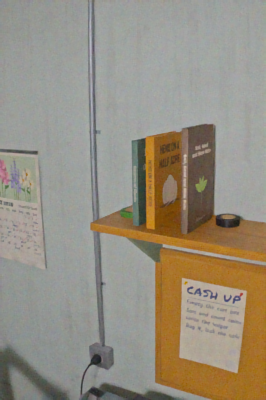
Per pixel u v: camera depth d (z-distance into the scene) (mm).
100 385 1655
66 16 1361
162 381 1459
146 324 1465
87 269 1543
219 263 1253
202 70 1176
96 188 1430
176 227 1148
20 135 1572
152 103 1276
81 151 1444
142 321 1471
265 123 1121
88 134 1416
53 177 1531
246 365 1283
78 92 1400
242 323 1258
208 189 1174
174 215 1221
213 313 1302
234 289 1249
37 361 1825
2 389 2054
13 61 1519
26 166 1574
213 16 1121
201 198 1141
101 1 1283
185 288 1333
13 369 1944
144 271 1420
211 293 1291
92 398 1420
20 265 1726
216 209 1247
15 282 1768
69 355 1703
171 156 1166
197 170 1100
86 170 1451
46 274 1658
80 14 1332
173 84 1229
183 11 1161
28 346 1831
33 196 1587
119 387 1604
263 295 1209
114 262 1475
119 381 1595
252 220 1198
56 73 1430
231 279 1251
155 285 1383
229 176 1205
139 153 1122
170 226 1157
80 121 1421
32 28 1443
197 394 1396
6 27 1505
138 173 1130
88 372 1671
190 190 1078
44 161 1537
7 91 1563
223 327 1294
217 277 1273
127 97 1313
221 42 1129
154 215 1126
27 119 1539
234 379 1316
